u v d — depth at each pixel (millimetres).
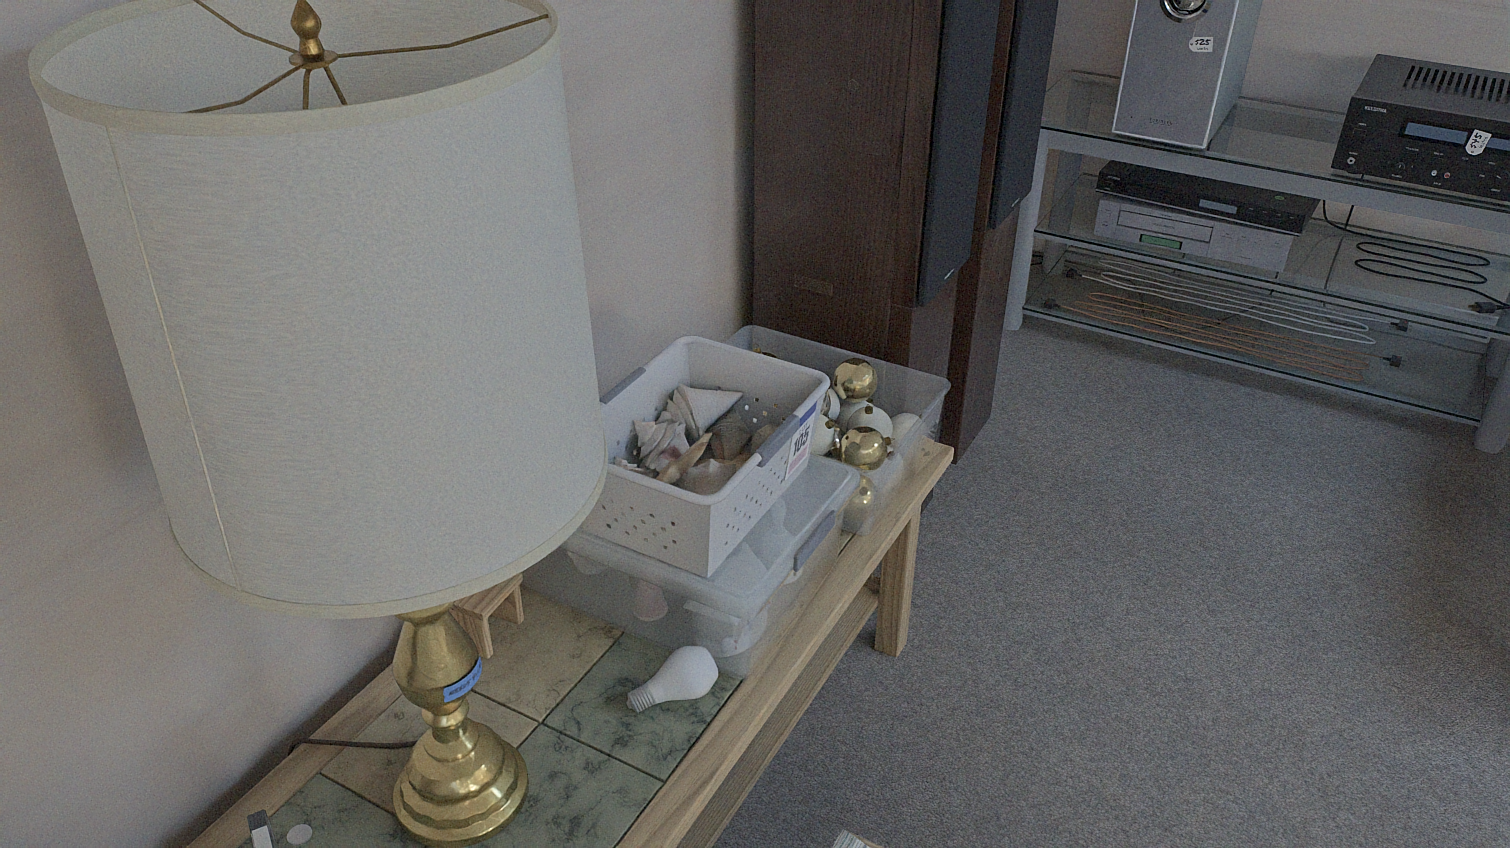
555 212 819
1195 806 1695
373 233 710
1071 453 2419
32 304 937
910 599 1905
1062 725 1819
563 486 908
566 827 1200
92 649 1077
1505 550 2171
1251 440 2461
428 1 939
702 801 1237
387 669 1380
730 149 1873
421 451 797
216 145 664
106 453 1034
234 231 692
